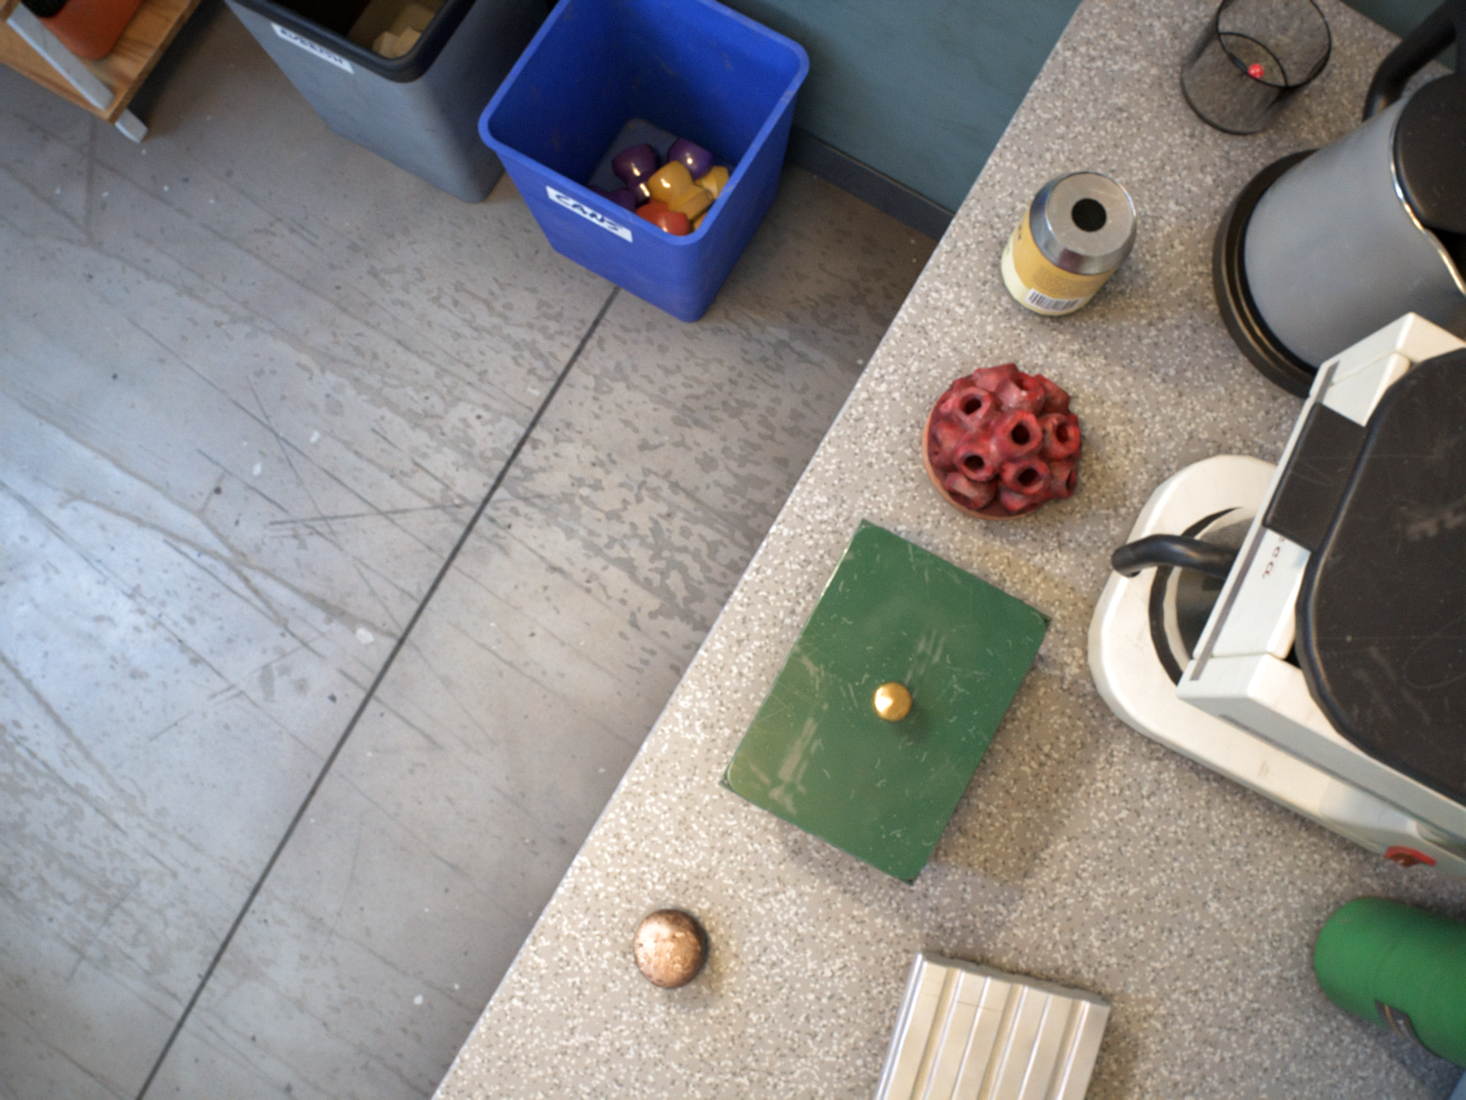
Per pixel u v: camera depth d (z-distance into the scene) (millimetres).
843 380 1810
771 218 1836
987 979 800
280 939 1729
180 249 1838
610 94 1733
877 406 880
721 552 1785
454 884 1737
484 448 1802
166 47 1768
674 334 1818
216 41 1874
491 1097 831
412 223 1839
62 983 1722
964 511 865
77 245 1840
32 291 1833
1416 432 538
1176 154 899
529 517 1791
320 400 1811
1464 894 841
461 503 1794
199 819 1748
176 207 1845
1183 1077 829
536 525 1790
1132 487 873
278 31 1459
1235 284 871
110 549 1790
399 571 1784
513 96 1464
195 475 1800
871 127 1619
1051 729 856
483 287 1828
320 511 1794
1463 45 699
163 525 1793
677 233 1735
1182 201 895
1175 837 847
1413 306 728
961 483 831
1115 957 839
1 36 1754
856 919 843
